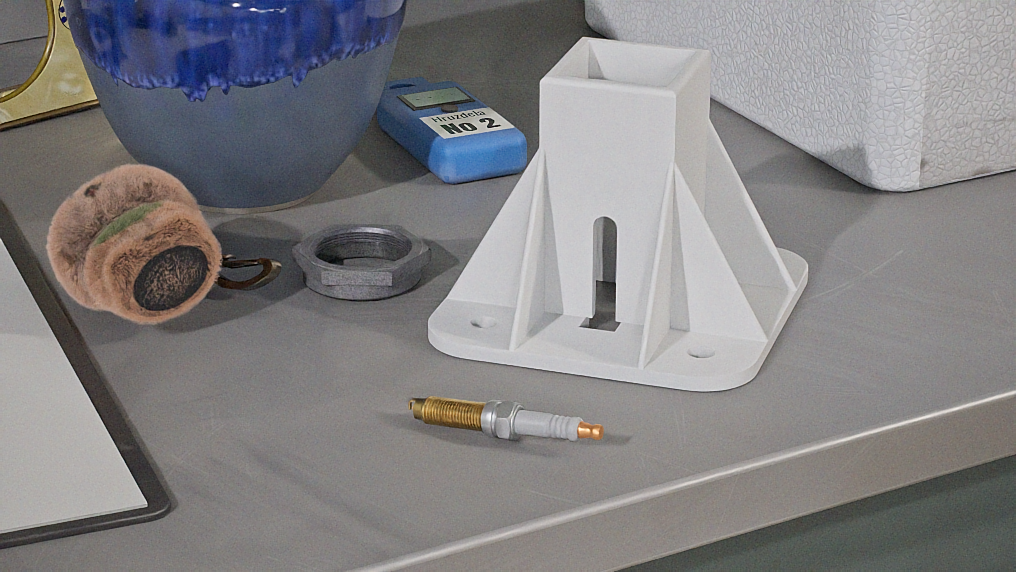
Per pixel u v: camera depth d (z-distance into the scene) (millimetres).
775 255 1070
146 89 1111
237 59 1092
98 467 936
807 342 1043
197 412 986
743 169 1217
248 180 1139
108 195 1048
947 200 1181
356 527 904
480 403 964
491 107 1294
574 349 1021
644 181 1017
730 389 1004
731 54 1272
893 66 1158
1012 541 1081
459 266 1113
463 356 1027
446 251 1128
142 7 1090
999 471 1062
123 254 1018
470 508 917
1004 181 1202
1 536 892
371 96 1150
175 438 966
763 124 1260
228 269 1110
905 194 1188
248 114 1110
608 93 1007
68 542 895
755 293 1070
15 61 1358
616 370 1008
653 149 1011
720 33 1277
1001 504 1070
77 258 1044
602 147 1017
